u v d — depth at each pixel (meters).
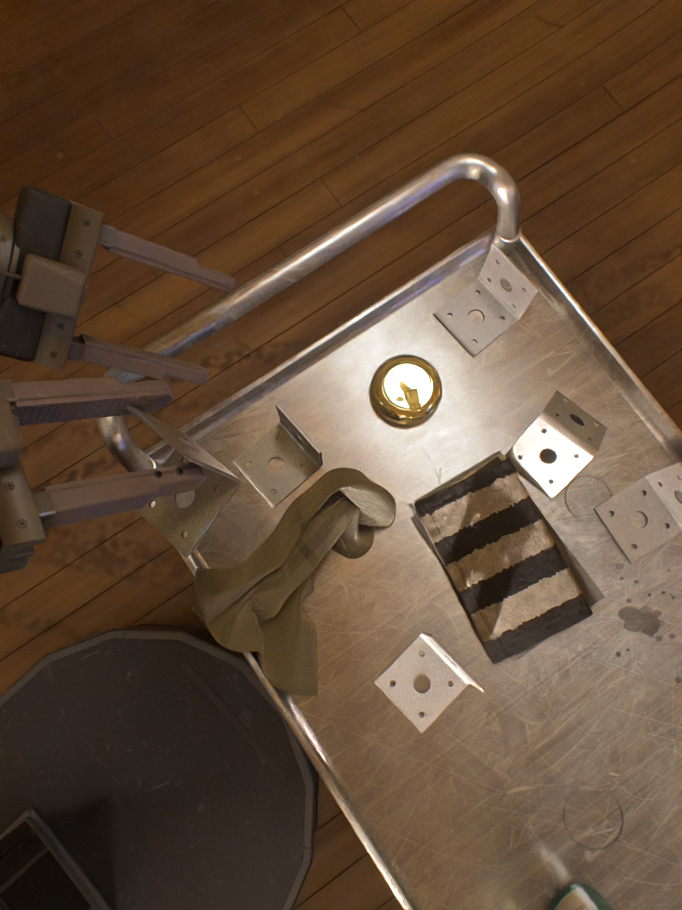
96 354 0.495
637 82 1.638
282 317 1.521
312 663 0.608
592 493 0.644
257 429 0.656
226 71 1.644
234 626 0.587
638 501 0.639
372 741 0.600
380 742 0.600
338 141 1.607
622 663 0.614
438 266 0.666
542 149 1.603
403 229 1.563
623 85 1.637
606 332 1.514
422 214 1.570
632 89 1.634
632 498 0.639
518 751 0.599
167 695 1.121
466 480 0.634
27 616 1.392
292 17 1.673
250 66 1.647
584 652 0.616
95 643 1.138
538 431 0.620
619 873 0.580
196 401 1.482
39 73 1.640
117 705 1.118
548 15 1.674
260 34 1.664
